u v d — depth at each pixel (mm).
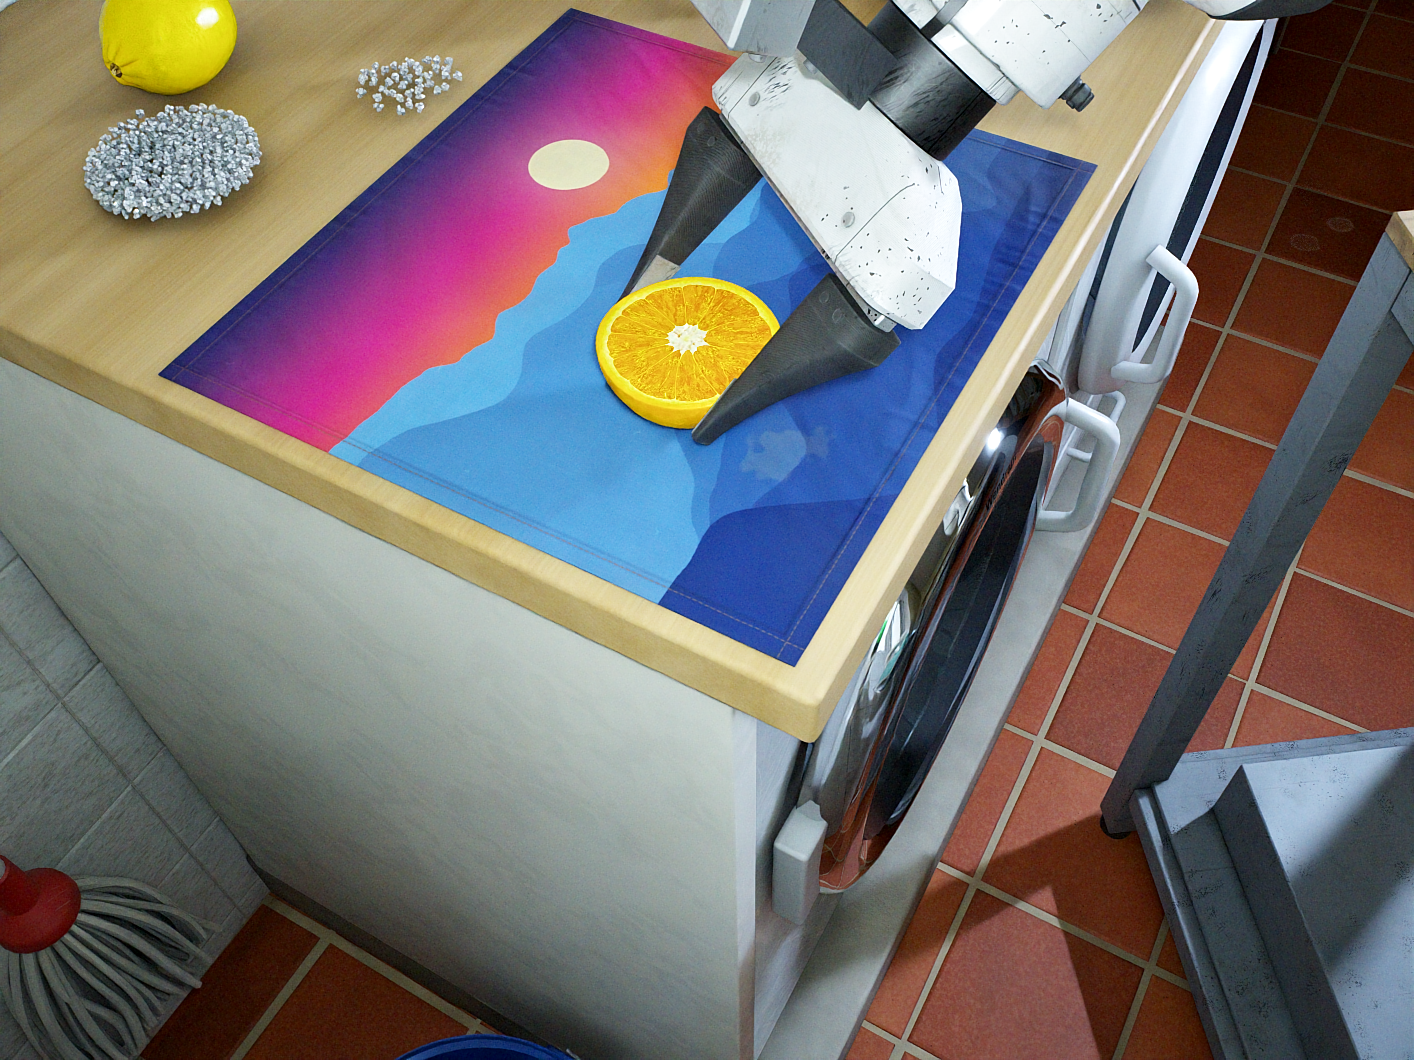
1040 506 1125
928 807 1417
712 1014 889
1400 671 1625
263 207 665
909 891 1360
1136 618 1682
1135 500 1801
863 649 521
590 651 558
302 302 619
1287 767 1274
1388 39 2479
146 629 908
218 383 587
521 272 629
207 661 888
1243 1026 1221
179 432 601
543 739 666
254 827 1238
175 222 660
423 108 716
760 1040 1209
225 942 1434
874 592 511
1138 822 1384
